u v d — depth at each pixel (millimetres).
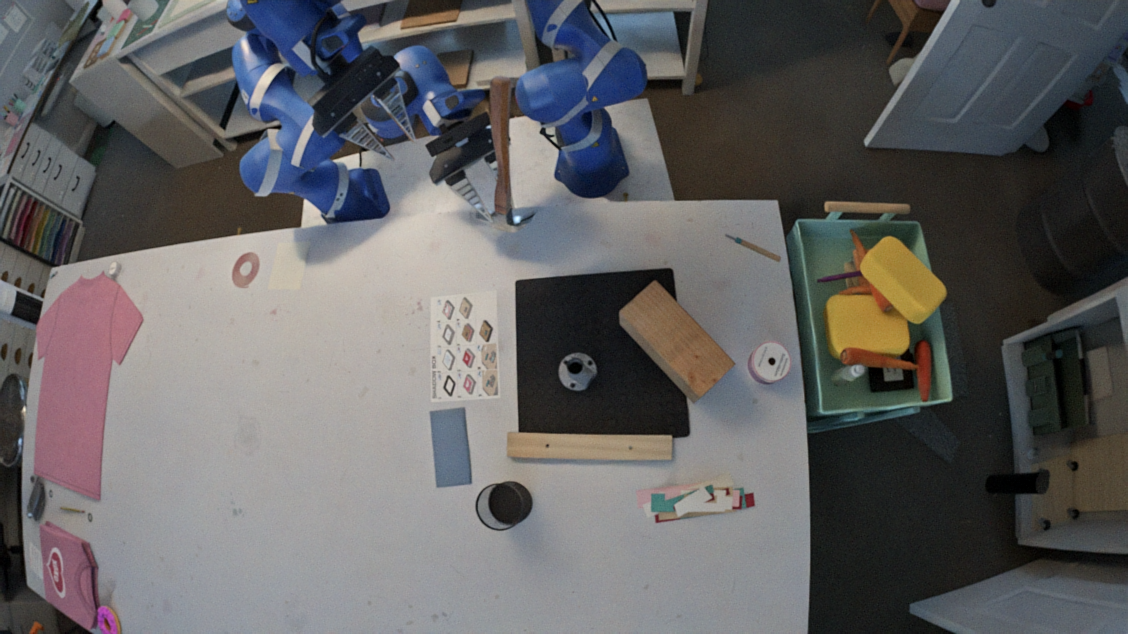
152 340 1083
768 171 1898
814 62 2042
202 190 2231
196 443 986
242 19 765
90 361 1092
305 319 1041
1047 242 1484
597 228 1024
